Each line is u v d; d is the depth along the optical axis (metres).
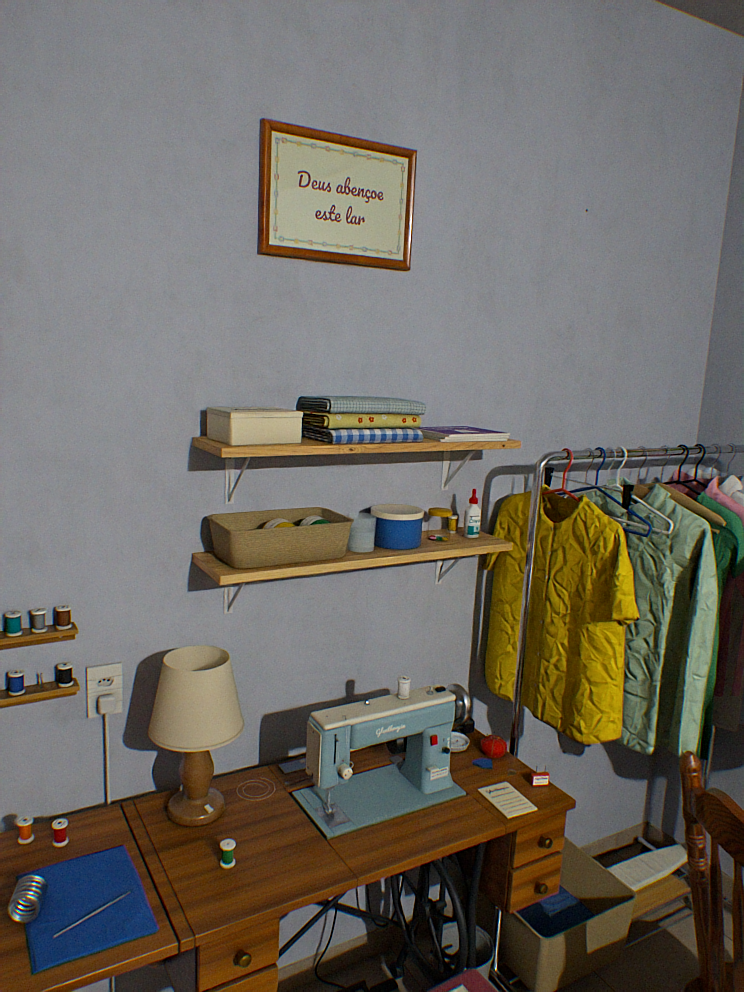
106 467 1.623
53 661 1.643
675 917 2.487
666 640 2.027
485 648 2.287
